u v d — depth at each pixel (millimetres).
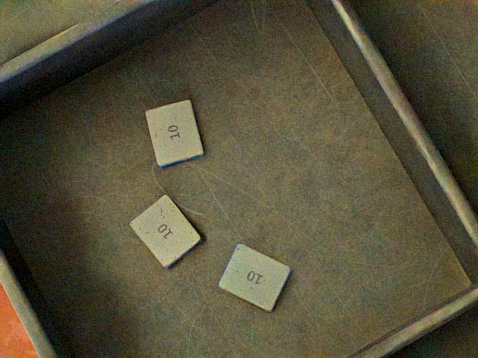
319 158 461
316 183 459
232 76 467
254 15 471
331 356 447
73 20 472
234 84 466
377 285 452
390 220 456
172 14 455
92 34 428
